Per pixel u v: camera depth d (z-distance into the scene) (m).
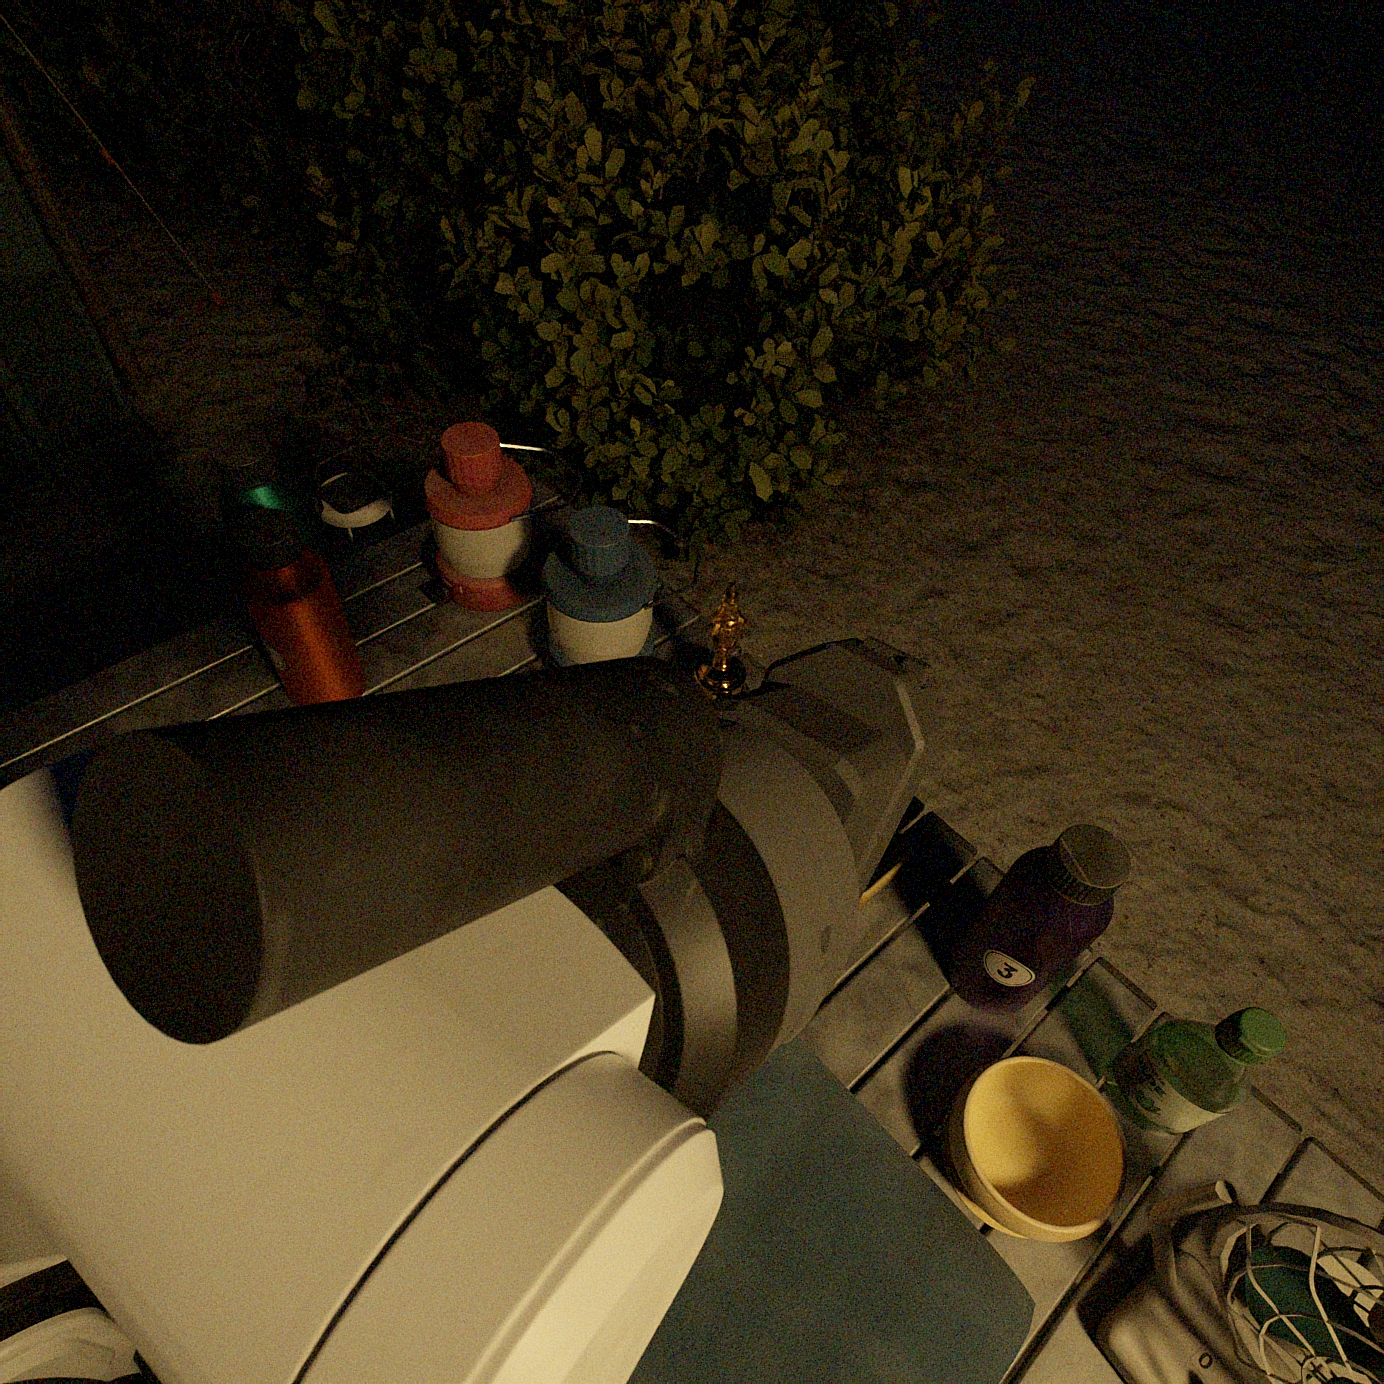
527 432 2.326
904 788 0.270
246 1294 0.099
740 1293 0.580
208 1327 0.100
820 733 0.247
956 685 1.895
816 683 0.277
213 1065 0.111
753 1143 0.636
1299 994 1.521
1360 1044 1.475
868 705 0.270
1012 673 1.925
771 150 1.537
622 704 0.146
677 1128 0.118
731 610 0.803
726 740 0.215
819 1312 0.577
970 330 2.221
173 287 2.639
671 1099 0.126
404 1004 0.119
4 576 1.908
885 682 0.266
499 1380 0.091
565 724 0.132
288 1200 0.101
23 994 0.120
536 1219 0.100
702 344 1.777
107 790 0.097
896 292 1.921
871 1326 0.574
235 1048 0.112
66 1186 0.112
